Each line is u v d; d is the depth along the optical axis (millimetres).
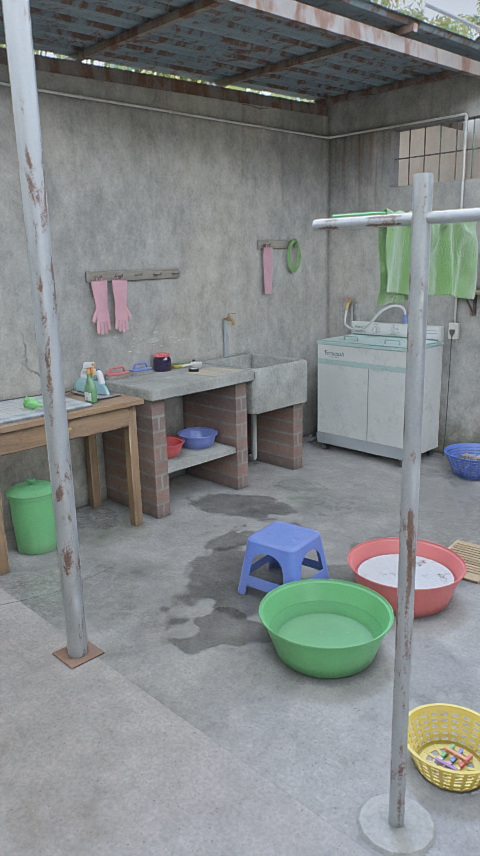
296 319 5425
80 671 2543
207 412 4534
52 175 3751
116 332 4221
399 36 3519
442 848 1750
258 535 3078
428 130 6332
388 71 4449
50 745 2159
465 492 4317
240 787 1968
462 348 4888
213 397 4460
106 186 4003
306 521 3914
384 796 1907
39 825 1854
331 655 2379
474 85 4464
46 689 2441
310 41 3704
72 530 2496
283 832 1811
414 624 2804
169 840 1796
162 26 3217
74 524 2502
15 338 3752
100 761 2084
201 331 4723
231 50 3814
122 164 4056
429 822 1817
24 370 3822
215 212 4637
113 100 3944
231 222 4757
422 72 4511
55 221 3809
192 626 2832
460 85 4530
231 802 1915
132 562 3443
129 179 4108
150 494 4009
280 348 5345
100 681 2480
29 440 3318
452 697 2340
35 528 3514
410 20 3467
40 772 2046
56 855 1759
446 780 1974
